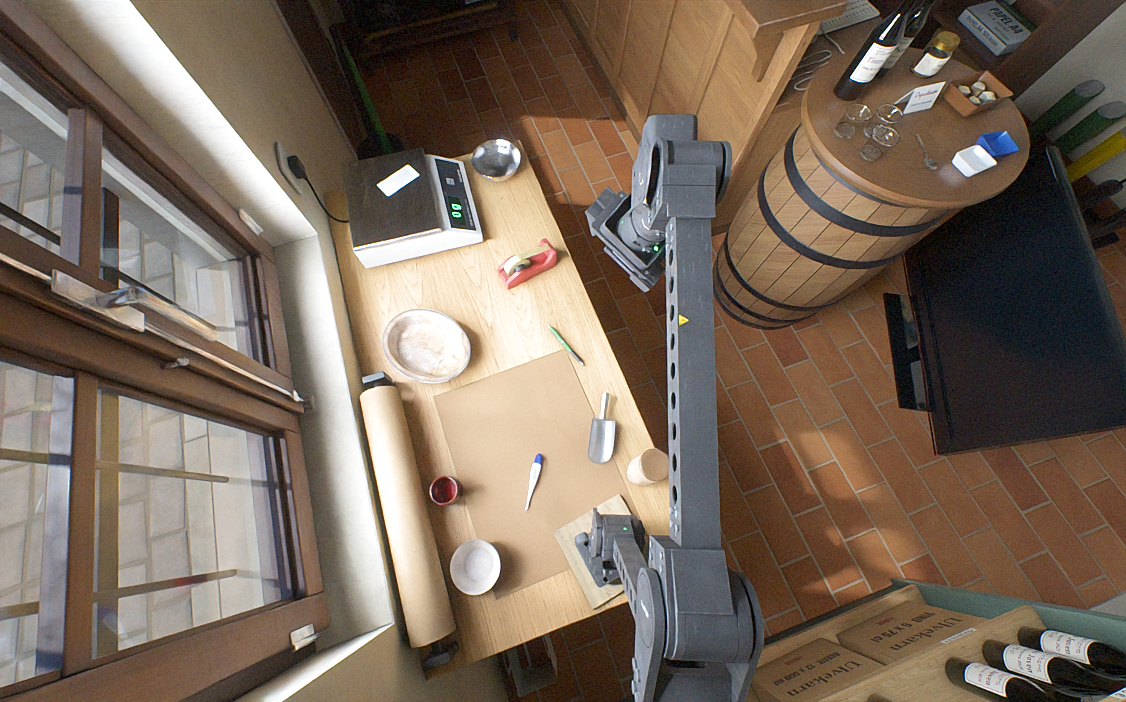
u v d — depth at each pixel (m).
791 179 1.335
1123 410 1.152
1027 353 1.422
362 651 0.613
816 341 1.943
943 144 1.143
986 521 1.669
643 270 0.568
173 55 0.636
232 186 0.853
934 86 1.141
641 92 2.137
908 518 1.679
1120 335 1.200
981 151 1.102
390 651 0.699
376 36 2.488
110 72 0.629
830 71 1.246
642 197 0.398
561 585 0.844
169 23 0.659
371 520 0.807
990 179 1.100
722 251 1.837
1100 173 2.084
